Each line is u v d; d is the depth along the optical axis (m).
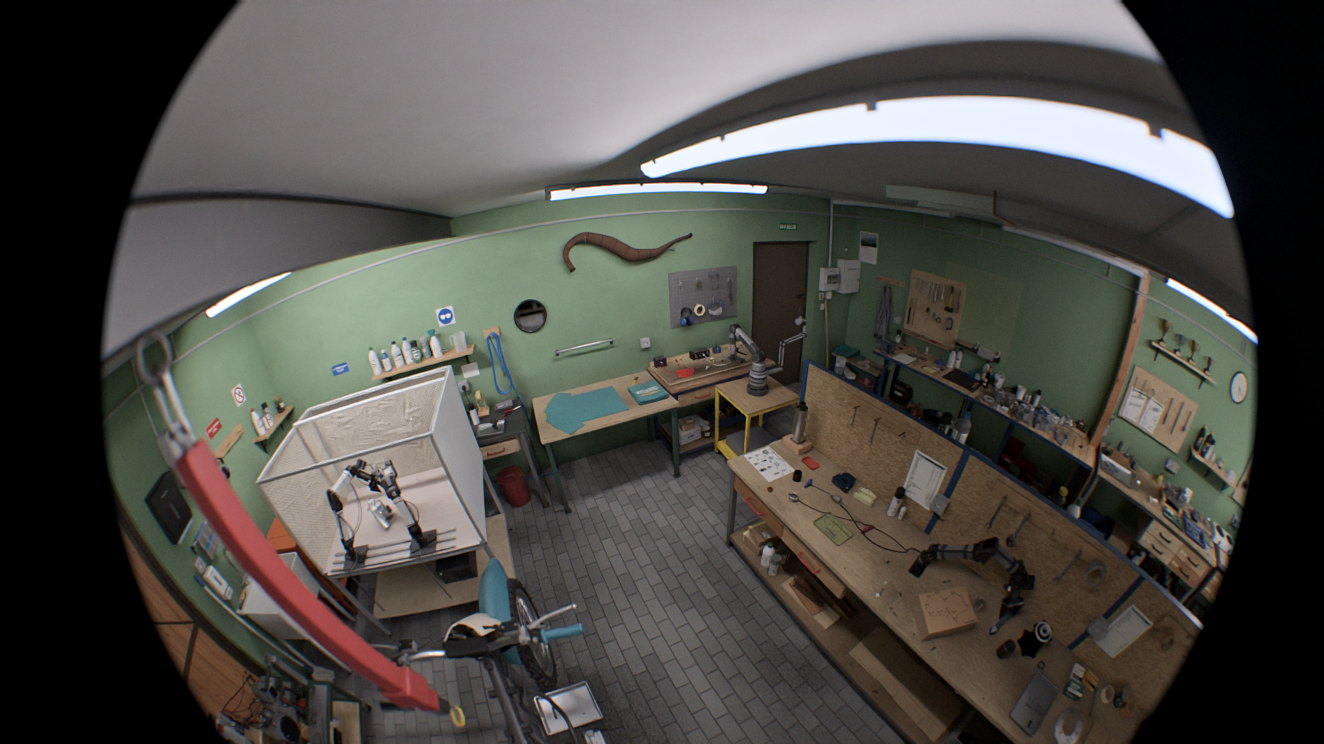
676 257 3.338
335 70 0.123
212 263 0.156
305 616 0.223
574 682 1.619
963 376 3.117
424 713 1.156
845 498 1.879
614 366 3.498
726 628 1.994
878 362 4.512
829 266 4.236
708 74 0.380
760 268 4.021
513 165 0.897
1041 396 2.375
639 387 3.270
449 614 1.928
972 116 0.240
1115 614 0.395
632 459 3.706
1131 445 1.316
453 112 0.359
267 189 0.242
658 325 3.542
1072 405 2.018
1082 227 0.584
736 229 3.498
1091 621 0.512
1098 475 1.423
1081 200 0.458
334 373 2.170
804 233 3.907
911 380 4.048
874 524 1.669
